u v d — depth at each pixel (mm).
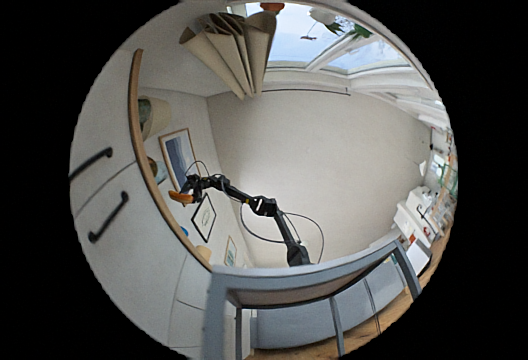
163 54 216
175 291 184
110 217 75
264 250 2996
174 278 209
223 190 590
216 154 1840
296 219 2504
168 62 307
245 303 337
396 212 2916
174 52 250
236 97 1504
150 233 195
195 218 1037
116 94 72
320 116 1635
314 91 1463
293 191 2193
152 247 185
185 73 535
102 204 75
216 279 144
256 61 396
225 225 1805
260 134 1757
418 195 1799
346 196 2308
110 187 102
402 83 333
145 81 338
